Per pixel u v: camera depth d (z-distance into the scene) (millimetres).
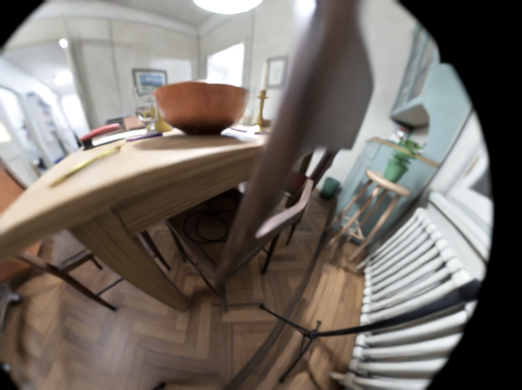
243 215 101
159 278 285
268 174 67
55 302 420
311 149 60
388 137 783
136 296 582
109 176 99
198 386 299
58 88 2169
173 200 211
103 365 286
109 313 479
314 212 1237
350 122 74
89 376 228
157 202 191
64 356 244
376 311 349
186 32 1510
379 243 688
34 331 251
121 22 859
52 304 404
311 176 329
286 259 811
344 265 731
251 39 1214
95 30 730
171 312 544
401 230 412
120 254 179
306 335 329
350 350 333
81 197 79
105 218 140
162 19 1117
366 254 779
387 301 296
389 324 111
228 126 280
